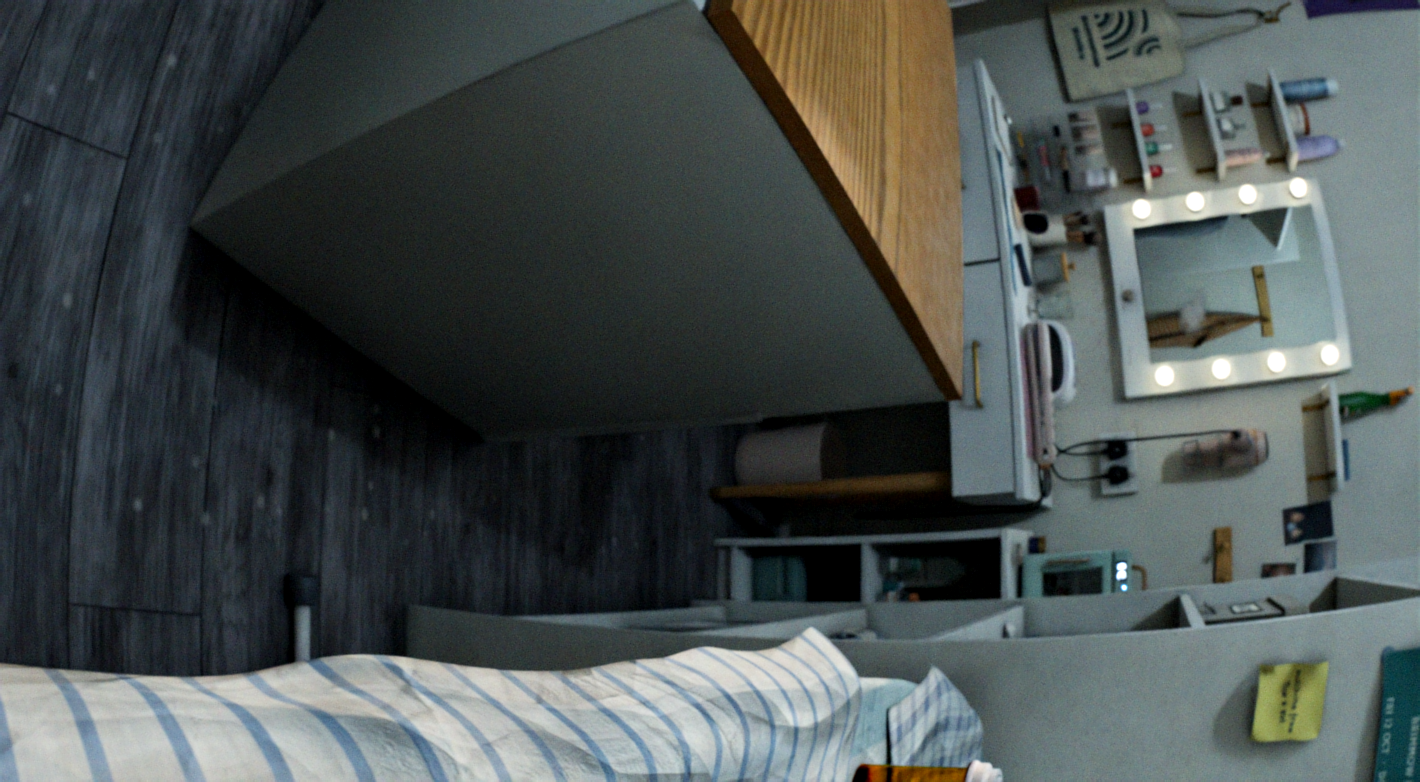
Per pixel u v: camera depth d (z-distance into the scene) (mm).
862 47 841
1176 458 1808
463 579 1322
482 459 1399
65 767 113
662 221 810
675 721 281
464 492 1353
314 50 1039
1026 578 1696
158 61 921
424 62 769
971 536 1692
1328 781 550
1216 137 1774
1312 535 1570
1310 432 1626
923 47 1106
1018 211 1876
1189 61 1952
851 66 796
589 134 718
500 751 210
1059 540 1924
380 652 1153
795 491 1900
